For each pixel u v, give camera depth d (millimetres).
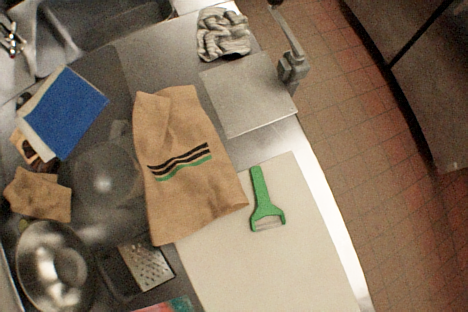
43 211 577
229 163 620
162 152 631
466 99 1003
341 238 599
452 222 1484
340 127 1603
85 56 683
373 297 1394
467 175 1554
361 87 1662
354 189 1528
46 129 633
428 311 1355
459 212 1498
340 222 606
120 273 501
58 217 585
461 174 1555
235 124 645
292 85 670
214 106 653
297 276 569
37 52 712
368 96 1650
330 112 1621
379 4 1331
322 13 1779
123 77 669
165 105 596
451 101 1116
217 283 565
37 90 665
